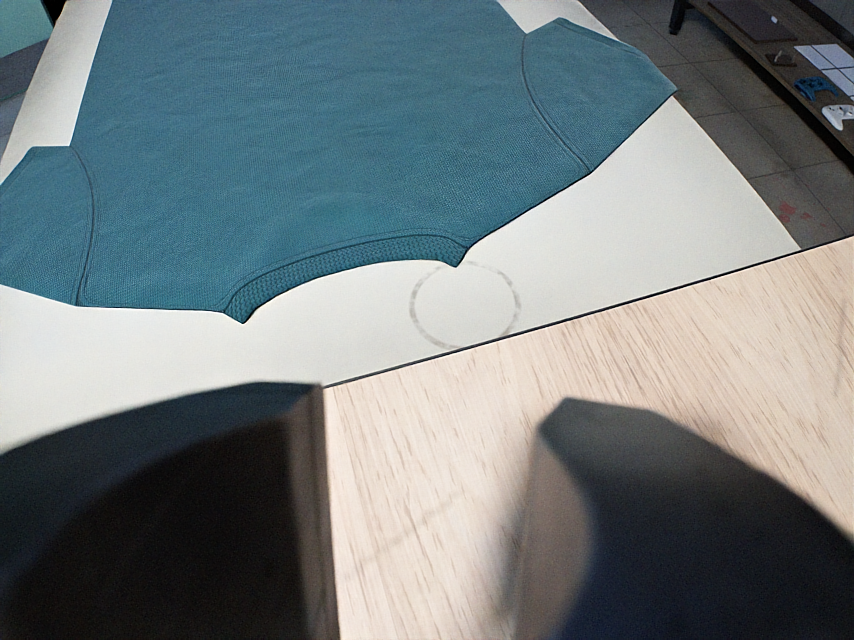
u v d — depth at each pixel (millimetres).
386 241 434
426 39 594
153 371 381
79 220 464
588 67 556
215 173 485
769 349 283
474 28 604
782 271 311
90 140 530
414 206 451
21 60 1994
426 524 242
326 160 486
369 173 475
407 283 415
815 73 1676
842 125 1501
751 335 288
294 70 571
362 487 252
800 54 1743
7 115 2022
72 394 372
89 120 551
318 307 406
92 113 558
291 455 73
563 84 539
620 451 60
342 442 265
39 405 367
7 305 420
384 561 234
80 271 430
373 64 569
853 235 326
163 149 510
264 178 478
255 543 66
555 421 71
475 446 261
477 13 625
